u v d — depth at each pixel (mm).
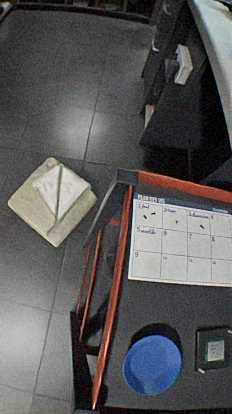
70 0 2014
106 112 1452
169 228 343
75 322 759
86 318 573
